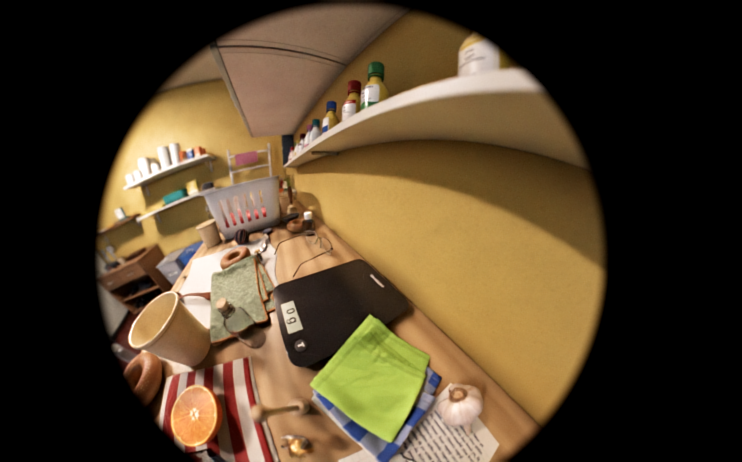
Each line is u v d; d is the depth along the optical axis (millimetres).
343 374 133
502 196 81
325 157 398
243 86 139
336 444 65
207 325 155
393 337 182
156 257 674
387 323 194
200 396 53
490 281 113
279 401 98
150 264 574
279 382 119
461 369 126
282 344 168
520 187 61
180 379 63
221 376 97
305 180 687
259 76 127
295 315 196
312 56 106
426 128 92
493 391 81
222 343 140
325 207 517
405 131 116
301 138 412
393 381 123
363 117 98
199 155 609
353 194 326
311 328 181
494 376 96
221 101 498
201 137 599
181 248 968
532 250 64
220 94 443
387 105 71
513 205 73
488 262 113
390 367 140
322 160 426
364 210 308
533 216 58
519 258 78
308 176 619
